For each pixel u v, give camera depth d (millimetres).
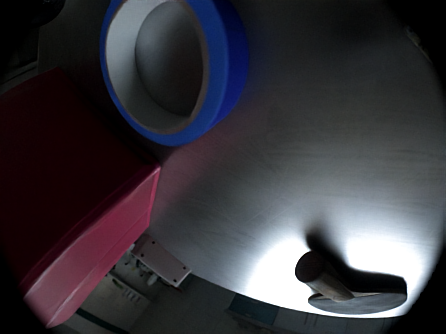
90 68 134
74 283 126
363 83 52
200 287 2422
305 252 136
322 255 115
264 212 130
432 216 53
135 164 148
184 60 87
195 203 176
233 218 157
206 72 61
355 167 74
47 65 200
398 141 54
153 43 88
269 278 214
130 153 153
